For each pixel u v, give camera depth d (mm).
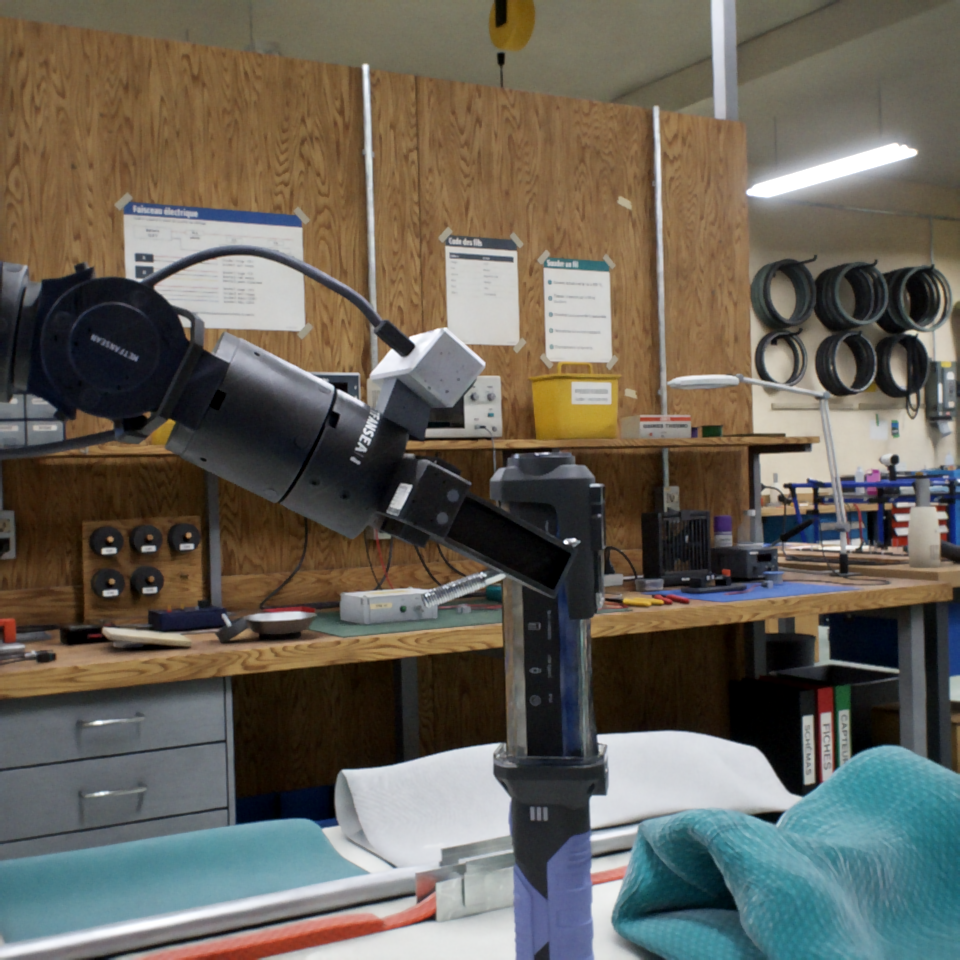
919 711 3297
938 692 3449
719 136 3867
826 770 3348
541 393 3344
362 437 567
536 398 3364
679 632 3781
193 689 2347
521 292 3521
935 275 10100
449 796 1269
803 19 6531
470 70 7260
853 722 3978
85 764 2251
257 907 1000
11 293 528
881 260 10312
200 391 544
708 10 6417
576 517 717
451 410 3108
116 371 533
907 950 873
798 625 7193
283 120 3186
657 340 3748
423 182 3376
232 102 3122
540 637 725
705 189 3839
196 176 3077
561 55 7044
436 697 3385
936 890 941
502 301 3490
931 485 7022
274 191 3173
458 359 557
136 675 2266
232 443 553
